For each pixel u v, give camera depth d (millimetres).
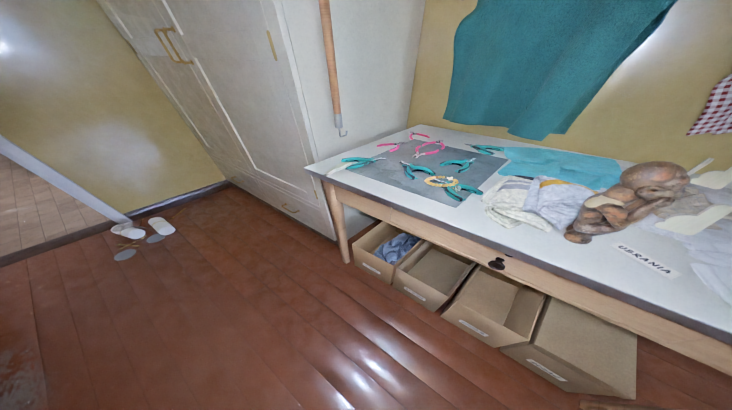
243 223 1494
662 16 476
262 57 578
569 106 618
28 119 1006
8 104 950
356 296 1055
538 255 381
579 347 662
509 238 414
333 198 750
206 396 756
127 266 1205
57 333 924
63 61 985
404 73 856
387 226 1244
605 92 630
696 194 491
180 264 1219
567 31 549
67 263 1224
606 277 344
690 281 338
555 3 511
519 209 448
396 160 694
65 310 1005
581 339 680
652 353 855
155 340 901
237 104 851
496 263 463
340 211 834
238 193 1800
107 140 1220
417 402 741
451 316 899
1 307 1018
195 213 1586
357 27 608
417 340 897
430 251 1281
